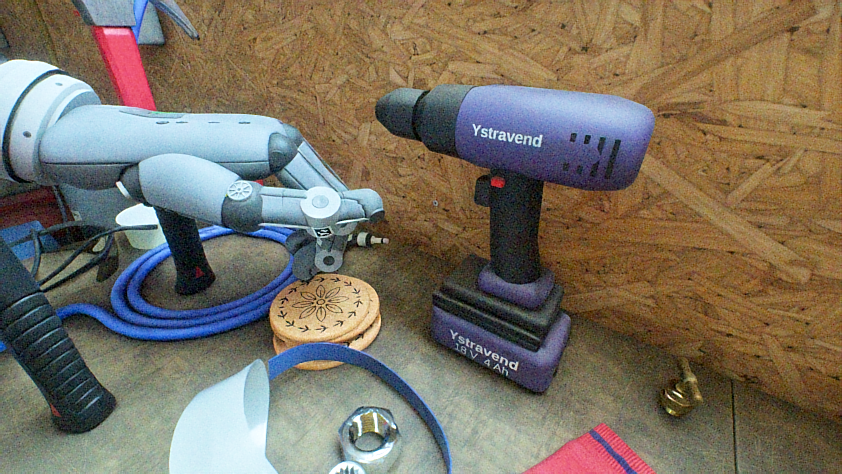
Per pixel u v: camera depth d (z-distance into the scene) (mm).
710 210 293
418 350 353
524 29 324
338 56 469
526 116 230
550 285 301
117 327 357
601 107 212
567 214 366
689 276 321
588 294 386
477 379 324
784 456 270
